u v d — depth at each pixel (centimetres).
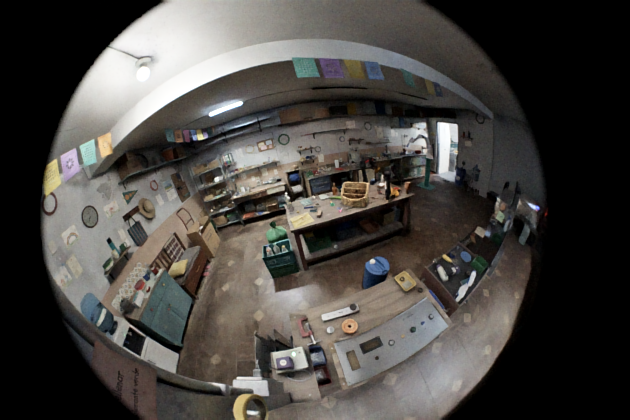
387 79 147.4
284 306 169.2
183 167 307.8
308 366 38.1
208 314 167.8
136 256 135.0
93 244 65.0
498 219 45.9
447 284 63.2
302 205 225.9
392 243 213.8
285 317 155.4
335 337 63.8
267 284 205.2
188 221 270.2
